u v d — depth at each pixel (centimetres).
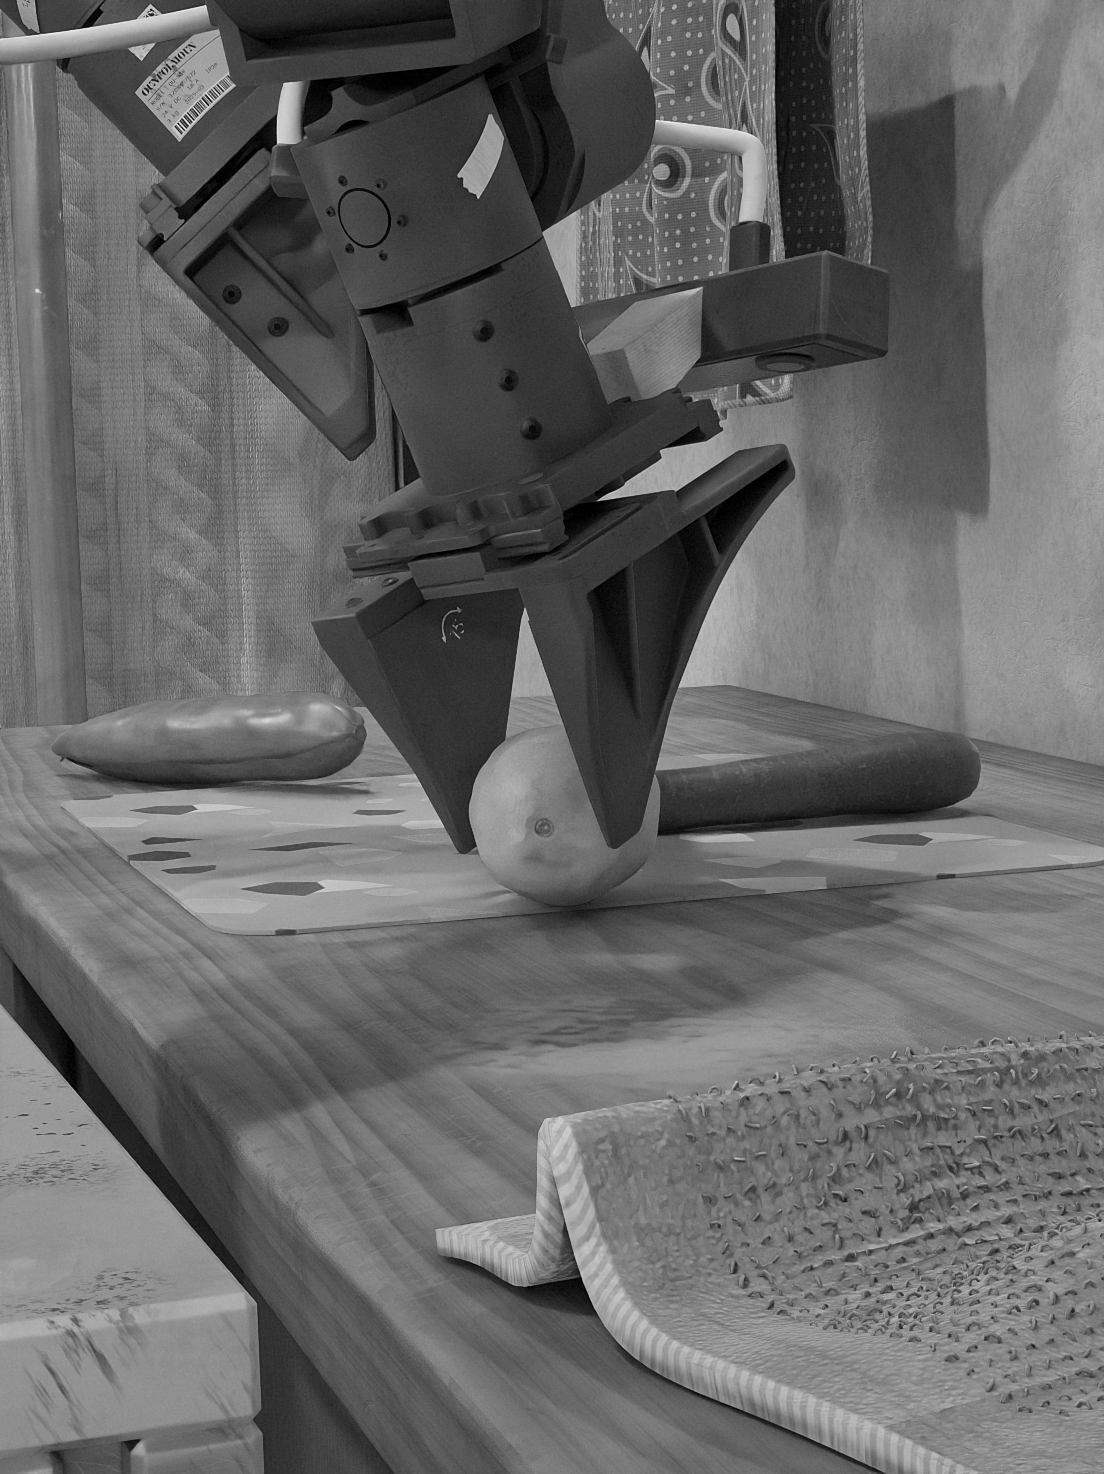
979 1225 47.3
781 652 145.7
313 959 77.7
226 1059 65.8
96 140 185.5
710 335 86.8
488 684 86.4
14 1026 50.9
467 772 85.5
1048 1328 41.9
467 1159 56.2
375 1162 56.2
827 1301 45.0
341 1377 50.8
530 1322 46.0
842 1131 47.2
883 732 127.2
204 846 98.2
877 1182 47.3
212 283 94.8
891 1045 65.1
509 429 80.4
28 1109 44.6
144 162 186.5
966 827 97.1
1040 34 115.4
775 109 114.2
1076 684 115.9
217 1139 60.9
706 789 97.3
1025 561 119.5
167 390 188.5
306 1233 52.8
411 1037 67.5
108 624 188.8
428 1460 45.1
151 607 189.4
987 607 123.1
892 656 132.8
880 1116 47.8
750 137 88.2
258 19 78.9
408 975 75.0
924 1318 43.1
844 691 138.3
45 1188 39.9
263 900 86.7
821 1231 46.4
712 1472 39.3
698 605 81.9
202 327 188.8
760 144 88.2
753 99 116.8
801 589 142.7
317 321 94.8
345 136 78.2
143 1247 36.9
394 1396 47.0
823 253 83.9
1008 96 118.3
